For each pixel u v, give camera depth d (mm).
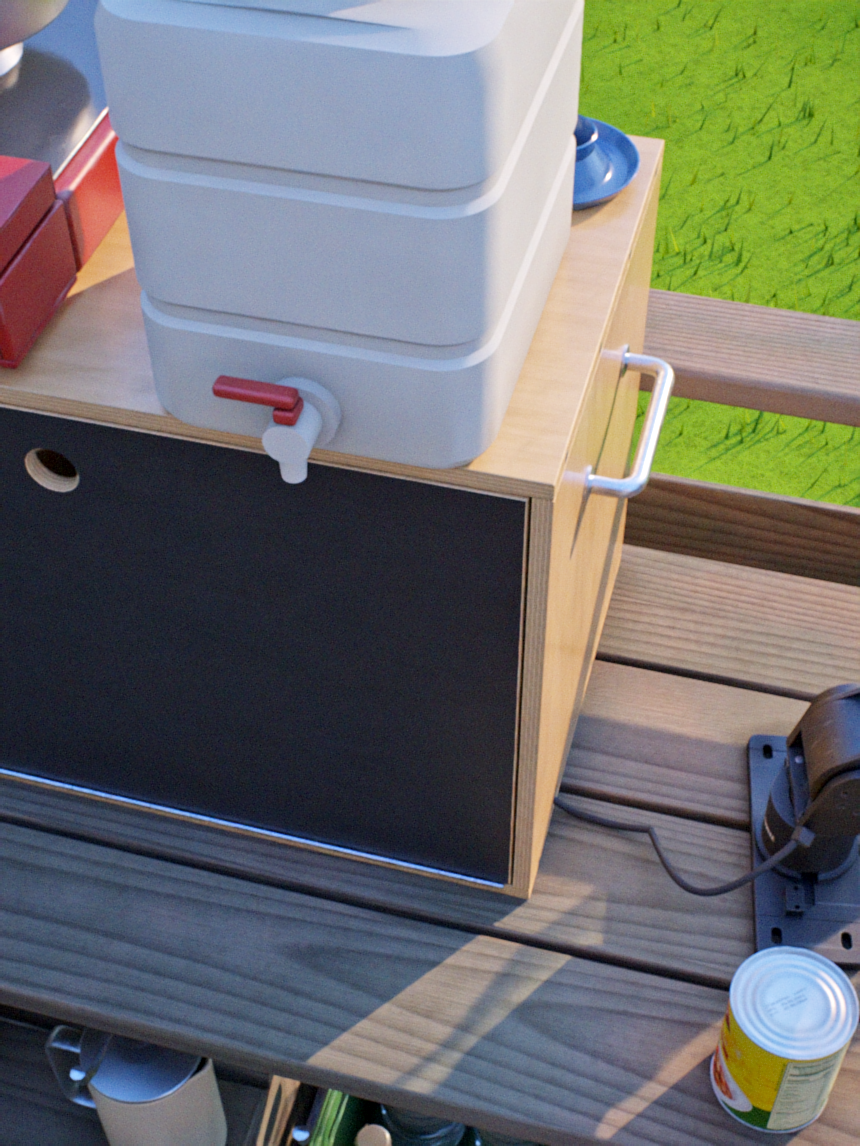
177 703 1079
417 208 731
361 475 878
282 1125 1504
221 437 886
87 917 1130
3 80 993
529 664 952
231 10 698
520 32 714
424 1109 1048
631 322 1077
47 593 1031
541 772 1052
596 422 981
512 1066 1049
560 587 958
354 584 944
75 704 1114
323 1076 1054
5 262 860
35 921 1128
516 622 929
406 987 1090
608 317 941
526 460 857
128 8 706
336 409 825
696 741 1227
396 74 683
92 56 1010
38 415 914
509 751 1018
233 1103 1402
